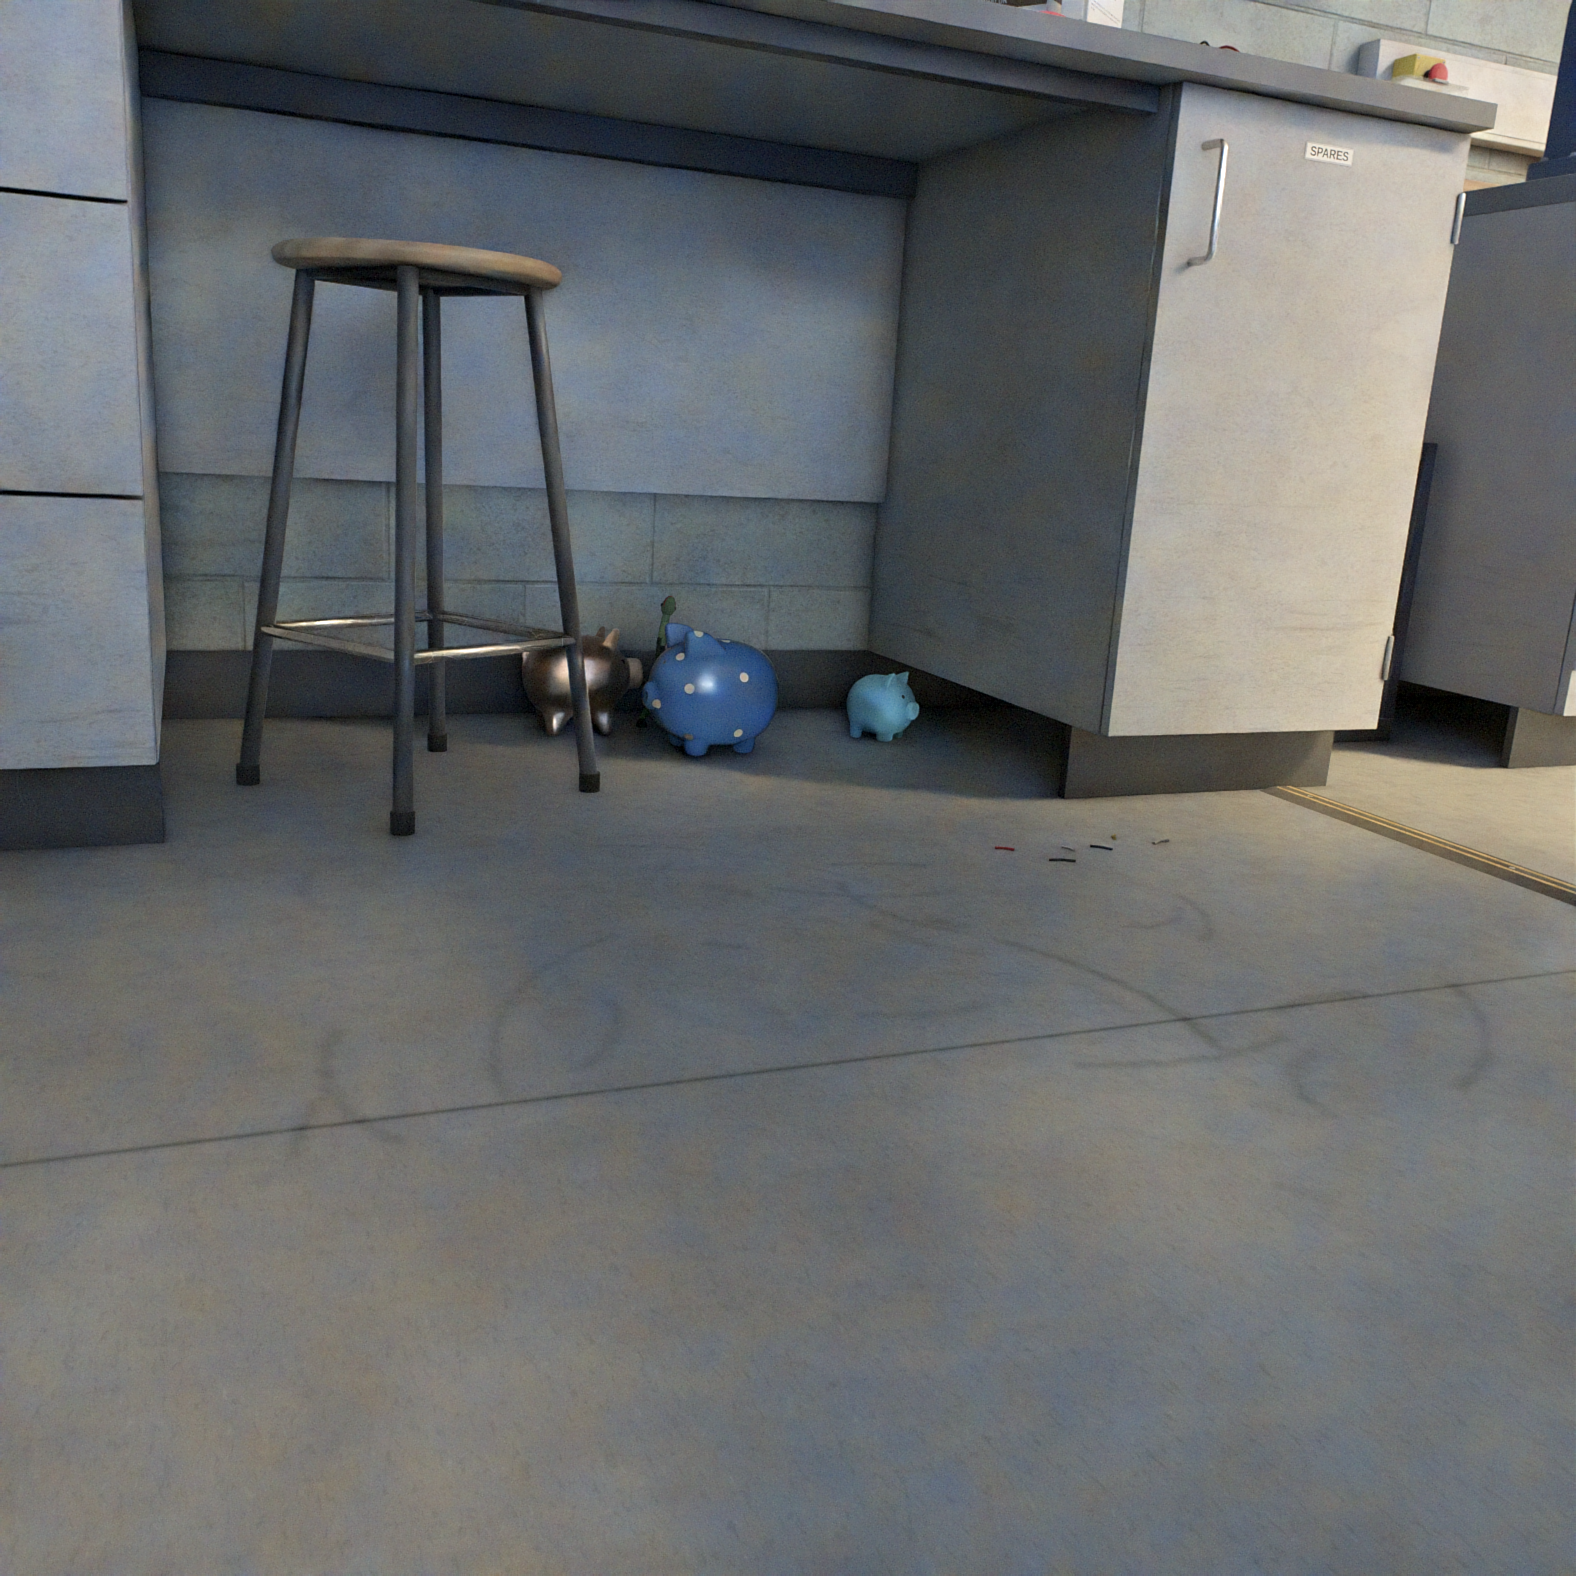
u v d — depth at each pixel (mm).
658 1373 696
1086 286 1809
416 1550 579
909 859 1581
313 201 1924
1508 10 2635
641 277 2115
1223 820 1839
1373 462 1862
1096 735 1895
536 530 2182
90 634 1331
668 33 1455
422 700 2173
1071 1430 674
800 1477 633
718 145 2081
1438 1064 1119
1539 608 2215
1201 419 1744
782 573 2354
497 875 1438
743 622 2349
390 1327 719
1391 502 1890
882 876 1514
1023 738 2283
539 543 2188
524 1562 576
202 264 1891
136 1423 641
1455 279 2337
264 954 1195
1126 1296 784
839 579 2396
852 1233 830
